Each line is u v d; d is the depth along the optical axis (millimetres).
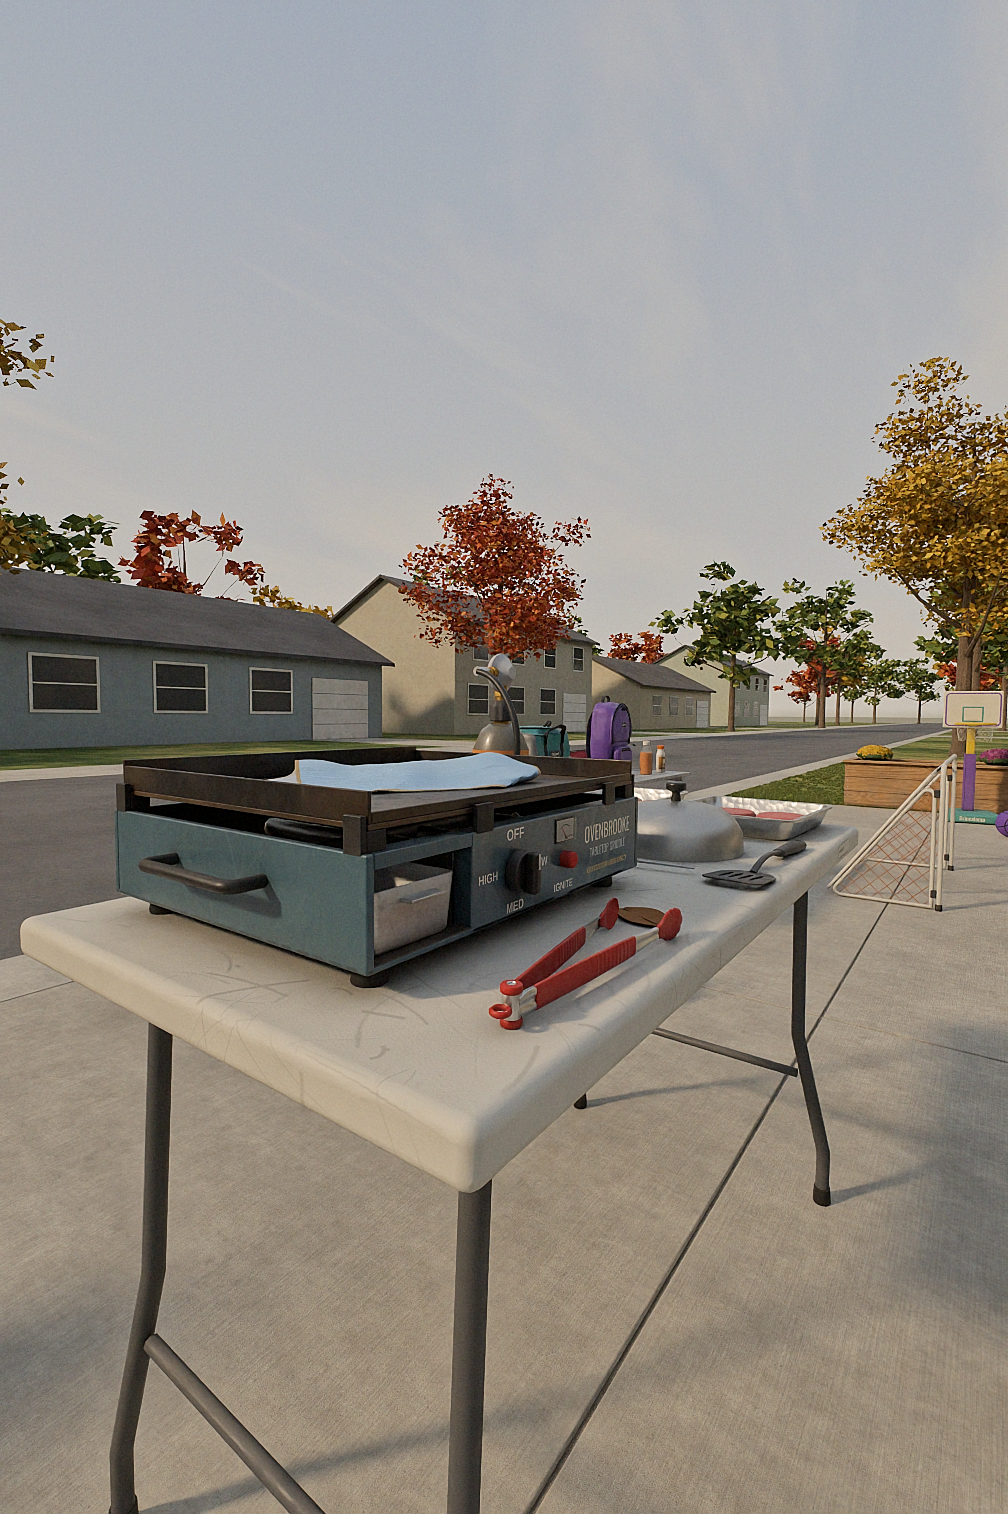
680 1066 1843
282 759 873
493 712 1172
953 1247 1220
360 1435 895
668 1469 857
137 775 699
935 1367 995
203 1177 1389
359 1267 1166
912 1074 1811
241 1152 1469
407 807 531
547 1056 426
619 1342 1031
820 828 1304
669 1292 1121
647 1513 810
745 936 730
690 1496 828
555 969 550
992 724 5955
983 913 3308
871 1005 2242
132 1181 1376
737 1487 838
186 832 633
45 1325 1052
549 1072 414
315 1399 942
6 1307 1083
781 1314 1081
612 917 689
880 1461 868
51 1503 816
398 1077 400
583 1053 444
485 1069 410
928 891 3719
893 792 7100
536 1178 1394
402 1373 980
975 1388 964
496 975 557
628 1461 866
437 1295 1111
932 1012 2193
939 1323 1067
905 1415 926
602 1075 467
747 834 1195
